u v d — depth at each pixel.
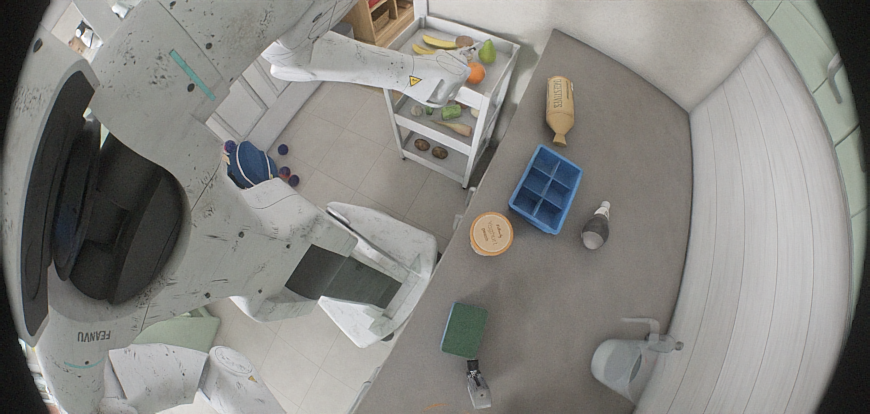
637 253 0.496
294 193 0.354
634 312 0.456
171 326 0.855
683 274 0.480
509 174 0.554
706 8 0.303
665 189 0.542
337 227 0.402
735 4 0.208
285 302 0.360
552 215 0.523
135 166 0.088
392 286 0.835
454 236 0.517
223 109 1.120
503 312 0.471
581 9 0.601
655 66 0.599
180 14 0.064
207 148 0.125
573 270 0.491
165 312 0.132
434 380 0.434
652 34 0.514
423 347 0.454
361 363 1.234
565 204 0.502
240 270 0.228
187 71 0.083
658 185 0.545
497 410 0.411
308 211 0.339
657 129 0.600
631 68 0.672
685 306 0.417
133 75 0.057
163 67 0.069
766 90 0.232
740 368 0.175
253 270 0.254
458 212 1.477
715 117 0.474
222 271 0.198
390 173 1.552
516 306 0.474
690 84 0.546
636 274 0.481
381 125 1.655
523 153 0.569
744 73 0.317
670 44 0.494
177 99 0.086
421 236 1.056
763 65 0.224
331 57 0.380
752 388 0.121
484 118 0.848
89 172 0.063
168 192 0.114
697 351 0.311
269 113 1.469
